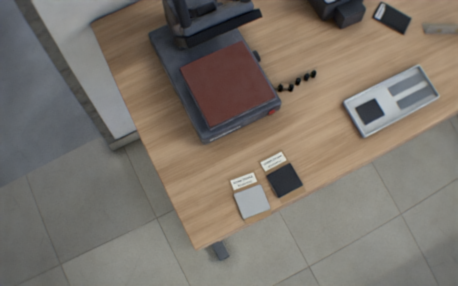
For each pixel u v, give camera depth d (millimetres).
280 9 1257
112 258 1941
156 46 1168
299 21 1247
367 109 1170
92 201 2009
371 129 1159
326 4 1178
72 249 1947
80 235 1965
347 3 1198
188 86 1088
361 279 1931
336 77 1201
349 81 1198
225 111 1063
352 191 2040
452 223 2002
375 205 2024
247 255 1956
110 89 1627
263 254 1958
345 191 2040
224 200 1106
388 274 1937
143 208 2005
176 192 1109
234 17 896
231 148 1142
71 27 1226
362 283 1926
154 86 1185
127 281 1915
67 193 2017
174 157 1133
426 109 1181
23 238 1953
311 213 2011
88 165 2055
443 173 2069
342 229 1992
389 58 1221
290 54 1217
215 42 1173
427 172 2070
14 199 2002
